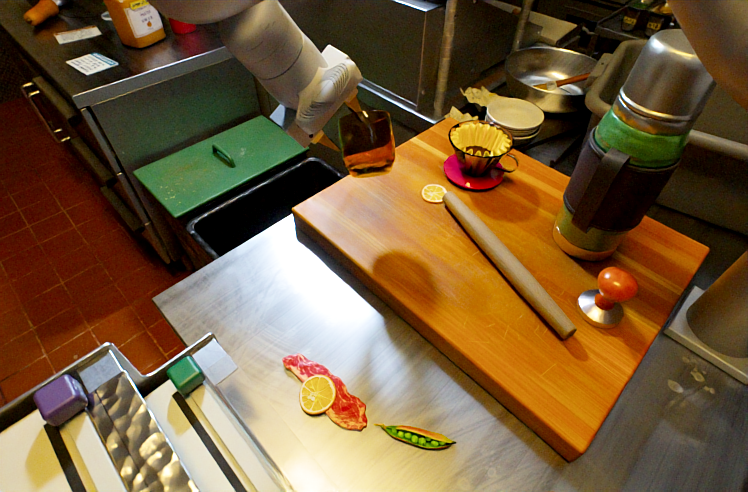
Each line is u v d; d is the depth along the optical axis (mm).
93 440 326
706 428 517
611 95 965
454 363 571
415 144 853
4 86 2712
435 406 530
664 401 540
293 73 439
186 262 1769
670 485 474
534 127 863
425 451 494
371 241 667
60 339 1592
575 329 536
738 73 301
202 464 393
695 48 320
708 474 482
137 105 1255
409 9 880
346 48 1085
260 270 676
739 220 728
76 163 2335
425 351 582
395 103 1047
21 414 351
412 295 596
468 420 519
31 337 1596
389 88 1047
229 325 605
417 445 490
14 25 1442
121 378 358
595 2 2125
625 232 595
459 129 758
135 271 1823
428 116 1006
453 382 552
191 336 592
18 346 1569
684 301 629
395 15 914
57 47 1327
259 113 1587
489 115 887
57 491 307
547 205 732
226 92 1442
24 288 1751
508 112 947
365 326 608
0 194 2149
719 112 900
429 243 666
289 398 534
